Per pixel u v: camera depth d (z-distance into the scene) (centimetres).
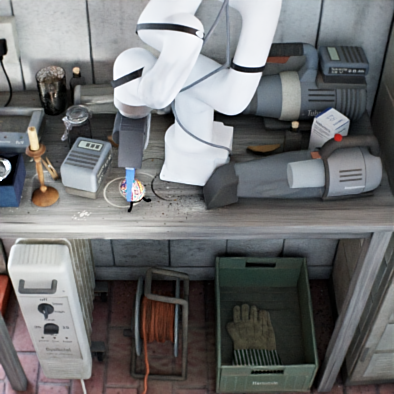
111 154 141.5
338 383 197.9
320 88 147.3
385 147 158.5
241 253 214.7
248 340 204.2
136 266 219.0
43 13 148.4
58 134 153.1
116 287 221.6
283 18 150.9
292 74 149.2
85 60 158.9
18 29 151.3
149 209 137.5
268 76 150.3
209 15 150.2
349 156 134.2
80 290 179.6
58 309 160.7
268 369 184.3
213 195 135.2
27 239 156.5
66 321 164.8
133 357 201.3
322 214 137.4
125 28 152.4
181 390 195.9
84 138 140.5
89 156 136.7
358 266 152.5
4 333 171.4
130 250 212.8
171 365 201.8
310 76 147.0
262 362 198.7
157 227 134.7
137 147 119.2
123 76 112.7
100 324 211.4
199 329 211.0
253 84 120.3
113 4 147.4
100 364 201.3
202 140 133.6
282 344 205.9
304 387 193.1
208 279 223.7
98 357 198.7
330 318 214.4
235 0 113.1
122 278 222.8
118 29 152.6
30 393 193.1
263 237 141.8
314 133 142.6
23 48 155.5
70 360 179.6
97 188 137.1
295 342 206.5
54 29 151.9
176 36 108.0
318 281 224.7
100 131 153.9
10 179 142.2
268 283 219.6
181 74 111.4
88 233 140.1
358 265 152.5
